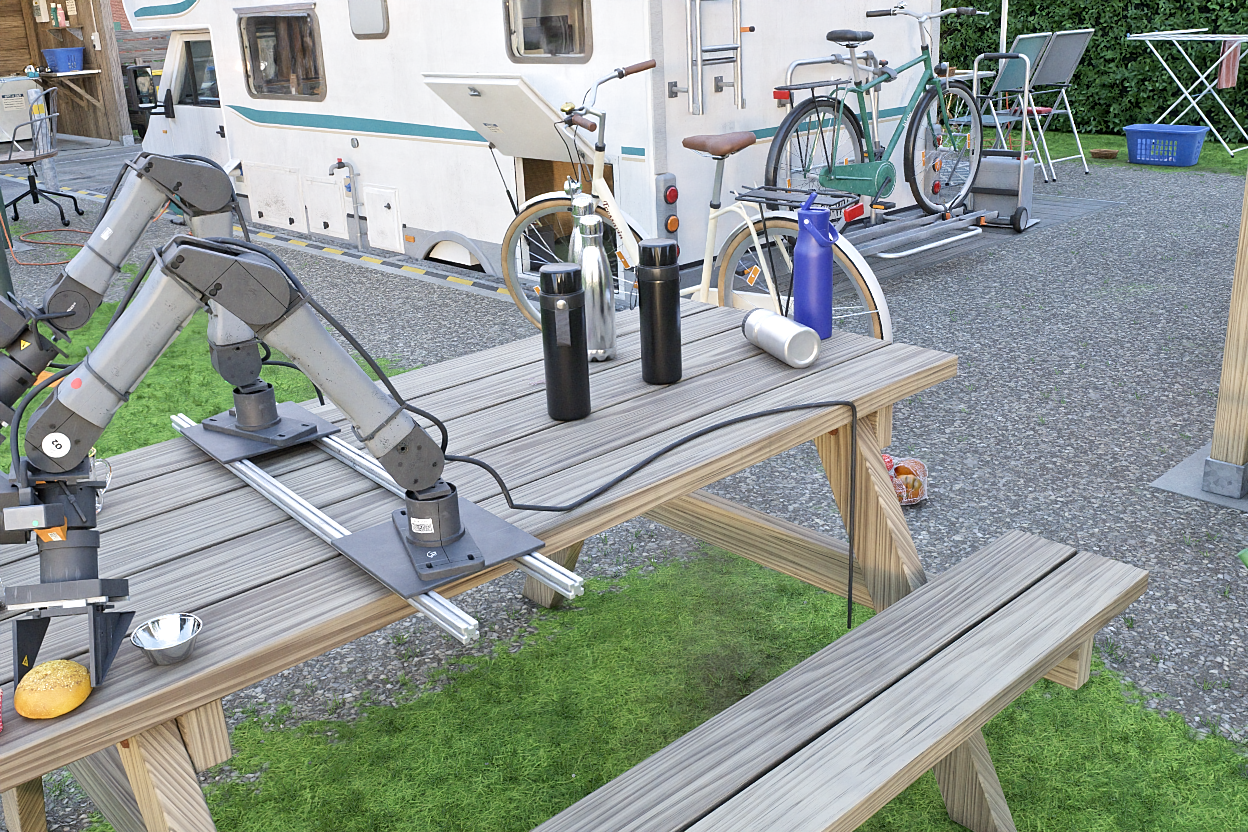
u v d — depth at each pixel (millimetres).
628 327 2338
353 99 6866
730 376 2011
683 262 5432
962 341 4693
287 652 1245
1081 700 2328
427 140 6408
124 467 1737
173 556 1442
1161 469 3393
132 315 1151
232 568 1402
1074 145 10009
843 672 1665
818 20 5710
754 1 5373
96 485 1201
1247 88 9603
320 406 1963
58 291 1570
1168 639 2524
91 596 1150
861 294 3592
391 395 1324
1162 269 5682
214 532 1502
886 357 2068
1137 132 8794
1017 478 3383
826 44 5791
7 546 1489
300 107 7359
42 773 1086
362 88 6761
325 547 1446
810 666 1684
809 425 1803
